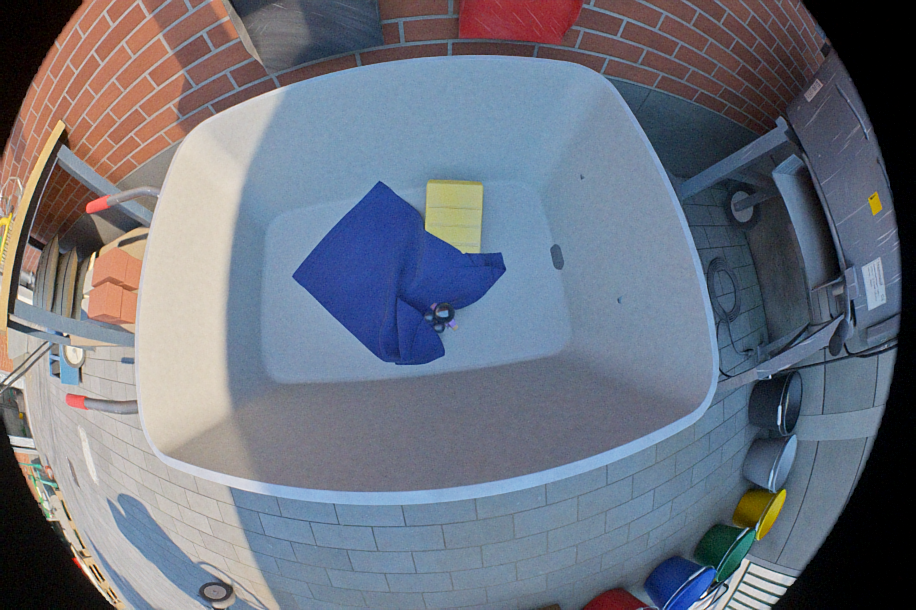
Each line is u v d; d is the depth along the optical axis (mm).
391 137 494
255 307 515
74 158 239
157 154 501
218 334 422
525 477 238
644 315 373
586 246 481
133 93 275
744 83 372
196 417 322
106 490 510
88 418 641
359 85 403
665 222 334
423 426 348
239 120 395
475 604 571
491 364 502
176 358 330
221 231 460
